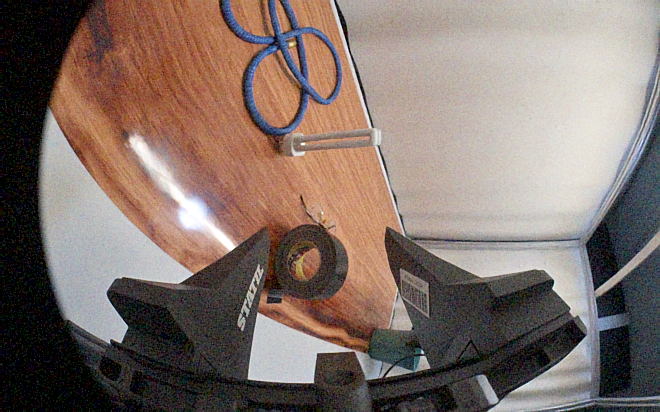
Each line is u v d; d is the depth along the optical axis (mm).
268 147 311
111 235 93
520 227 953
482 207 898
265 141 304
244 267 76
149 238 135
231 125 241
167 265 152
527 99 546
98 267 74
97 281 69
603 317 1119
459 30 460
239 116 252
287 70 332
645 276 934
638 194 1137
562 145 623
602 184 667
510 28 424
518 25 414
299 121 361
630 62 352
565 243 939
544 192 779
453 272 84
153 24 103
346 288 544
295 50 342
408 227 1102
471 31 455
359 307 612
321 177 453
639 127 462
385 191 840
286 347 314
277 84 315
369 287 689
